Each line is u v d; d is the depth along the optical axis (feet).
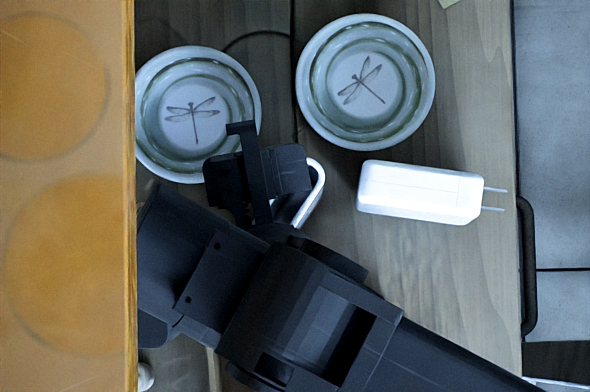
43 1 2.114
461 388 2.230
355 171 3.440
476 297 3.408
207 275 2.406
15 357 2.065
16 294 2.074
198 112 3.423
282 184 2.871
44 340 2.067
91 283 2.074
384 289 3.412
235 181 2.821
